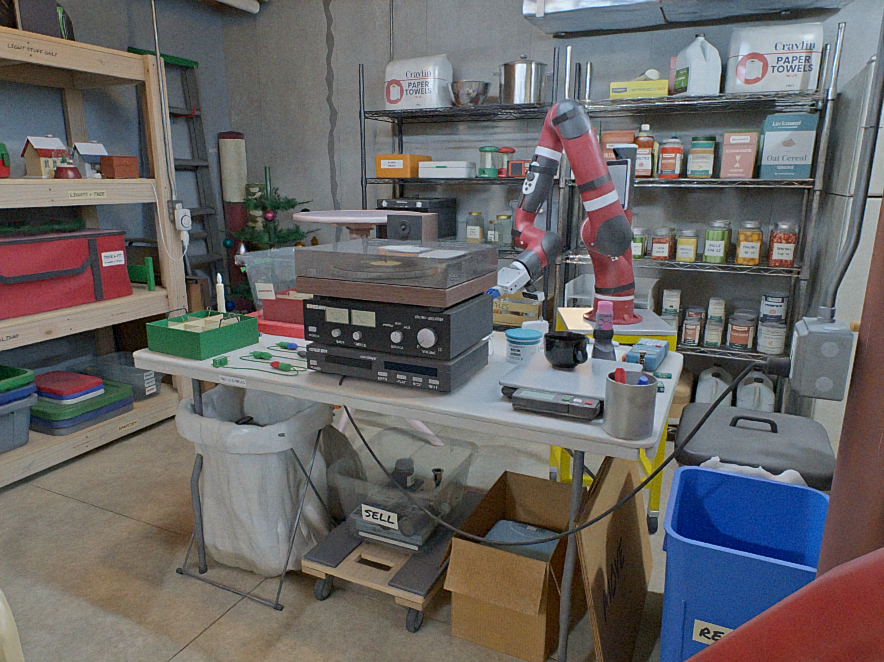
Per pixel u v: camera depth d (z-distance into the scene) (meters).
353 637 1.739
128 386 3.011
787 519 1.383
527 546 1.793
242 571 2.029
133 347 3.550
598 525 1.497
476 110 2.981
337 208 3.968
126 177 2.953
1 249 2.429
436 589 1.766
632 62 3.048
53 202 2.551
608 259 2.161
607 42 3.076
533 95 2.964
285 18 3.830
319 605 1.869
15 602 1.878
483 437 3.082
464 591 1.615
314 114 3.891
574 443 1.307
